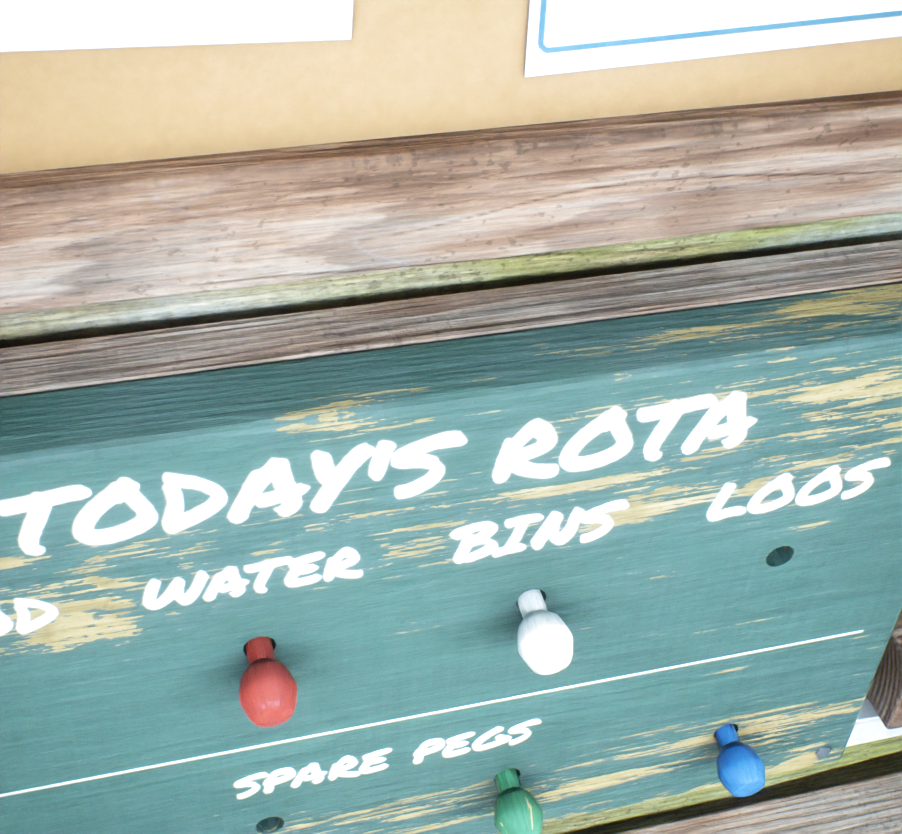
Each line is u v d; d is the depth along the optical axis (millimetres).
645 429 523
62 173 425
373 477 501
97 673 532
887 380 541
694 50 458
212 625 531
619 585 582
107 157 429
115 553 493
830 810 854
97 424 468
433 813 660
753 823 845
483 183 458
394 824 657
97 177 425
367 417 482
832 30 467
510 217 470
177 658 538
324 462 490
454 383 493
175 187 428
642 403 513
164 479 475
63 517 475
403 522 522
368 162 442
